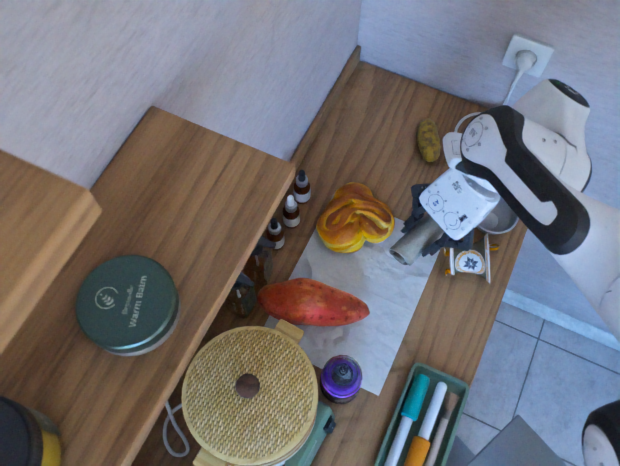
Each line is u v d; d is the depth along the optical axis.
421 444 0.993
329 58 1.183
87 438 0.481
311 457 0.976
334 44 1.176
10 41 0.415
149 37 0.570
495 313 1.126
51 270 0.269
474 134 0.785
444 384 1.039
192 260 0.548
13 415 0.424
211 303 0.531
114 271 0.510
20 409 0.427
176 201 0.574
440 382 1.043
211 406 0.856
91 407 0.491
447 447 1.008
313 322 1.058
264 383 0.868
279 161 0.594
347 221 1.149
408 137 1.292
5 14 0.401
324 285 1.074
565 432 1.863
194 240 0.557
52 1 0.436
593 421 0.574
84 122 0.530
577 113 0.818
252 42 0.801
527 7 1.077
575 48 1.105
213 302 0.531
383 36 1.292
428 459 0.998
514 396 1.908
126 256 0.516
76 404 0.492
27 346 0.512
